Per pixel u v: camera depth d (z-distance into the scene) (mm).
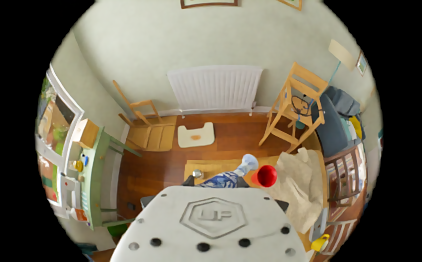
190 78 936
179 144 1313
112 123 1159
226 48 726
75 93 447
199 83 995
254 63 831
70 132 461
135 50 638
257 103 1333
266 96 1204
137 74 889
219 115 1494
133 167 1227
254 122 1399
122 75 847
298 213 287
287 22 365
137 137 1440
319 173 350
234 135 1335
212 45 705
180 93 1104
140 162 1257
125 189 1077
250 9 368
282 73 866
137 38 536
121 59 670
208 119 1477
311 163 372
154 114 1366
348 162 785
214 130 1391
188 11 416
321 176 339
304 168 368
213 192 83
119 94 1087
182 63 858
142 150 1308
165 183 1120
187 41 663
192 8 394
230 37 629
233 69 838
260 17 414
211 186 148
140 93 1141
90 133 550
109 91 995
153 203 60
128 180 1140
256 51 714
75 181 342
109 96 1046
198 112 1514
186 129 1432
